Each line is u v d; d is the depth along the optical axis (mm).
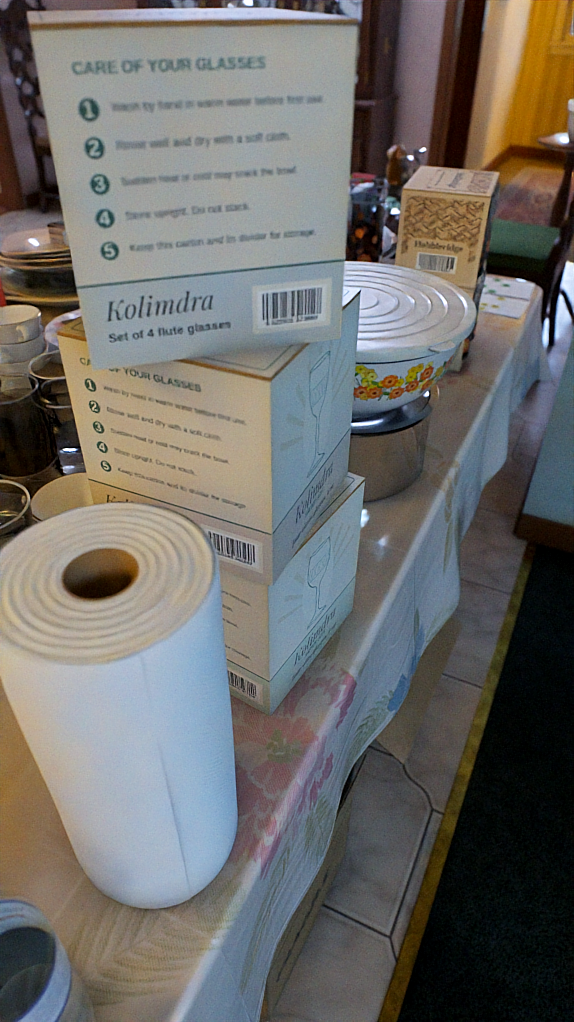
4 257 1280
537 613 1754
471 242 1037
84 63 314
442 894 1212
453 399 1089
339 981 1104
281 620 565
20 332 978
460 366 1175
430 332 744
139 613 347
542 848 1277
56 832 536
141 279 383
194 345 417
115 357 406
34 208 4760
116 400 467
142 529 398
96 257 369
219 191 367
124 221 362
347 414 572
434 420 1038
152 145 344
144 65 322
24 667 327
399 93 3716
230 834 511
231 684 631
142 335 403
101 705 336
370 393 751
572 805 1345
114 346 402
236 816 531
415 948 1140
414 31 3516
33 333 997
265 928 586
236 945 509
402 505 872
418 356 717
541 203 4933
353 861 1258
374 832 1302
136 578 366
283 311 421
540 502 1897
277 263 402
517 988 1096
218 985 488
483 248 1188
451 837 1292
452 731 1478
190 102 337
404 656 840
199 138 348
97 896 499
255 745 600
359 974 1112
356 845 1282
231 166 361
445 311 789
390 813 1332
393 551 802
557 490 1853
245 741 603
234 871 514
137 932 480
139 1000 447
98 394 471
